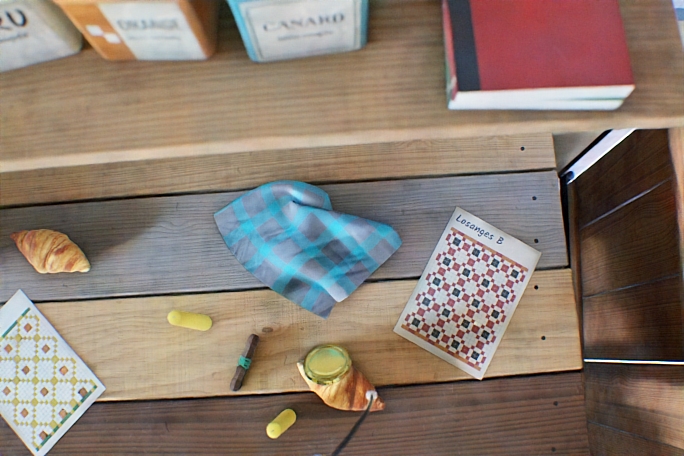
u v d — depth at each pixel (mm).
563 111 493
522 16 467
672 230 972
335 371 802
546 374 847
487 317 858
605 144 1311
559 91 459
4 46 466
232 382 830
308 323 859
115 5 417
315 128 491
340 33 471
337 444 829
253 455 826
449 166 901
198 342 855
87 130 493
